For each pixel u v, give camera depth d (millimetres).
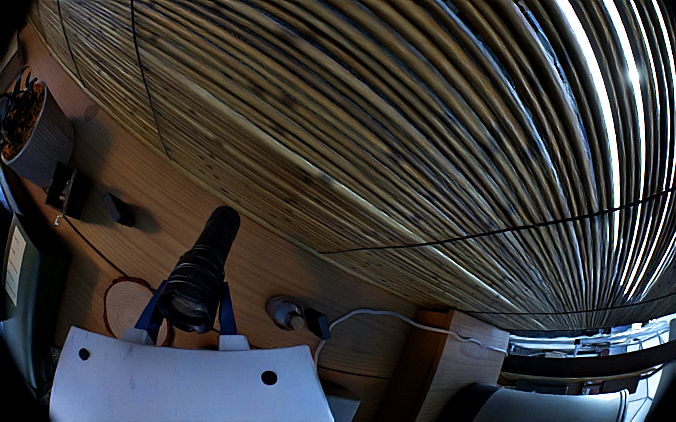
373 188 141
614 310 153
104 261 187
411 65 66
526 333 2495
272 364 72
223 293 120
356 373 345
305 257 355
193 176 278
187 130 168
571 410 122
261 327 290
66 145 151
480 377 374
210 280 113
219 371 62
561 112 53
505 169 84
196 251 124
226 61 89
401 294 419
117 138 226
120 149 228
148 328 76
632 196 50
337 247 289
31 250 65
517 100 61
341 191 157
